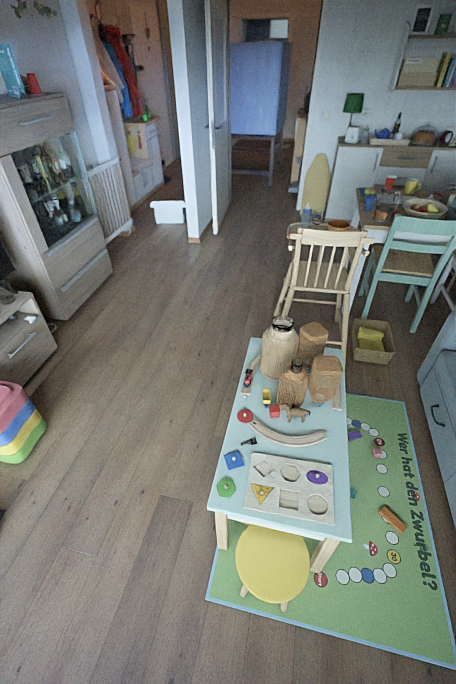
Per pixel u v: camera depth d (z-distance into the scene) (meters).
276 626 1.280
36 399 2.116
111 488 1.686
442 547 1.473
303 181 4.204
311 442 1.309
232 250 3.604
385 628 1.268
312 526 1.091
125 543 1.500
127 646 1.243
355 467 1.748
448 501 1.563
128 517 1.582
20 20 2.334
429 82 3.206
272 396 1.493
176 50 2.674
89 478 1.726
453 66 3.095
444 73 3.138
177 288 3.057
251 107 4.490
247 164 6.142
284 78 4.668
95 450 1.845
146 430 1.937
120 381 2.221
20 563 1.446
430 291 2.350
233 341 2.506
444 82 3.189
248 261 3.419
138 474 1.739
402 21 3.117
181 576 1.404
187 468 1.761
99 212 3.552
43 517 1.586
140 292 3.015
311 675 1.180
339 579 1.385
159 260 3.457
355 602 1.327
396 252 2.559
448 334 1.798
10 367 2.040
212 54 2.869
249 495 1.159
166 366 2.319
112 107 3.668
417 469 1.736
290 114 7.224
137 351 2.436
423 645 1.231
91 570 1.424
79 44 2.789
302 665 1.200
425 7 2.959
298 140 4.882
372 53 3.304
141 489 1.681
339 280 2.071
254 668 1.195
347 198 3.851
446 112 3.473
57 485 1.701
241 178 5.513
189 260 3.449
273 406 1.403
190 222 3.620
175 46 2.659
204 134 3.408
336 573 1.400
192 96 2.943
